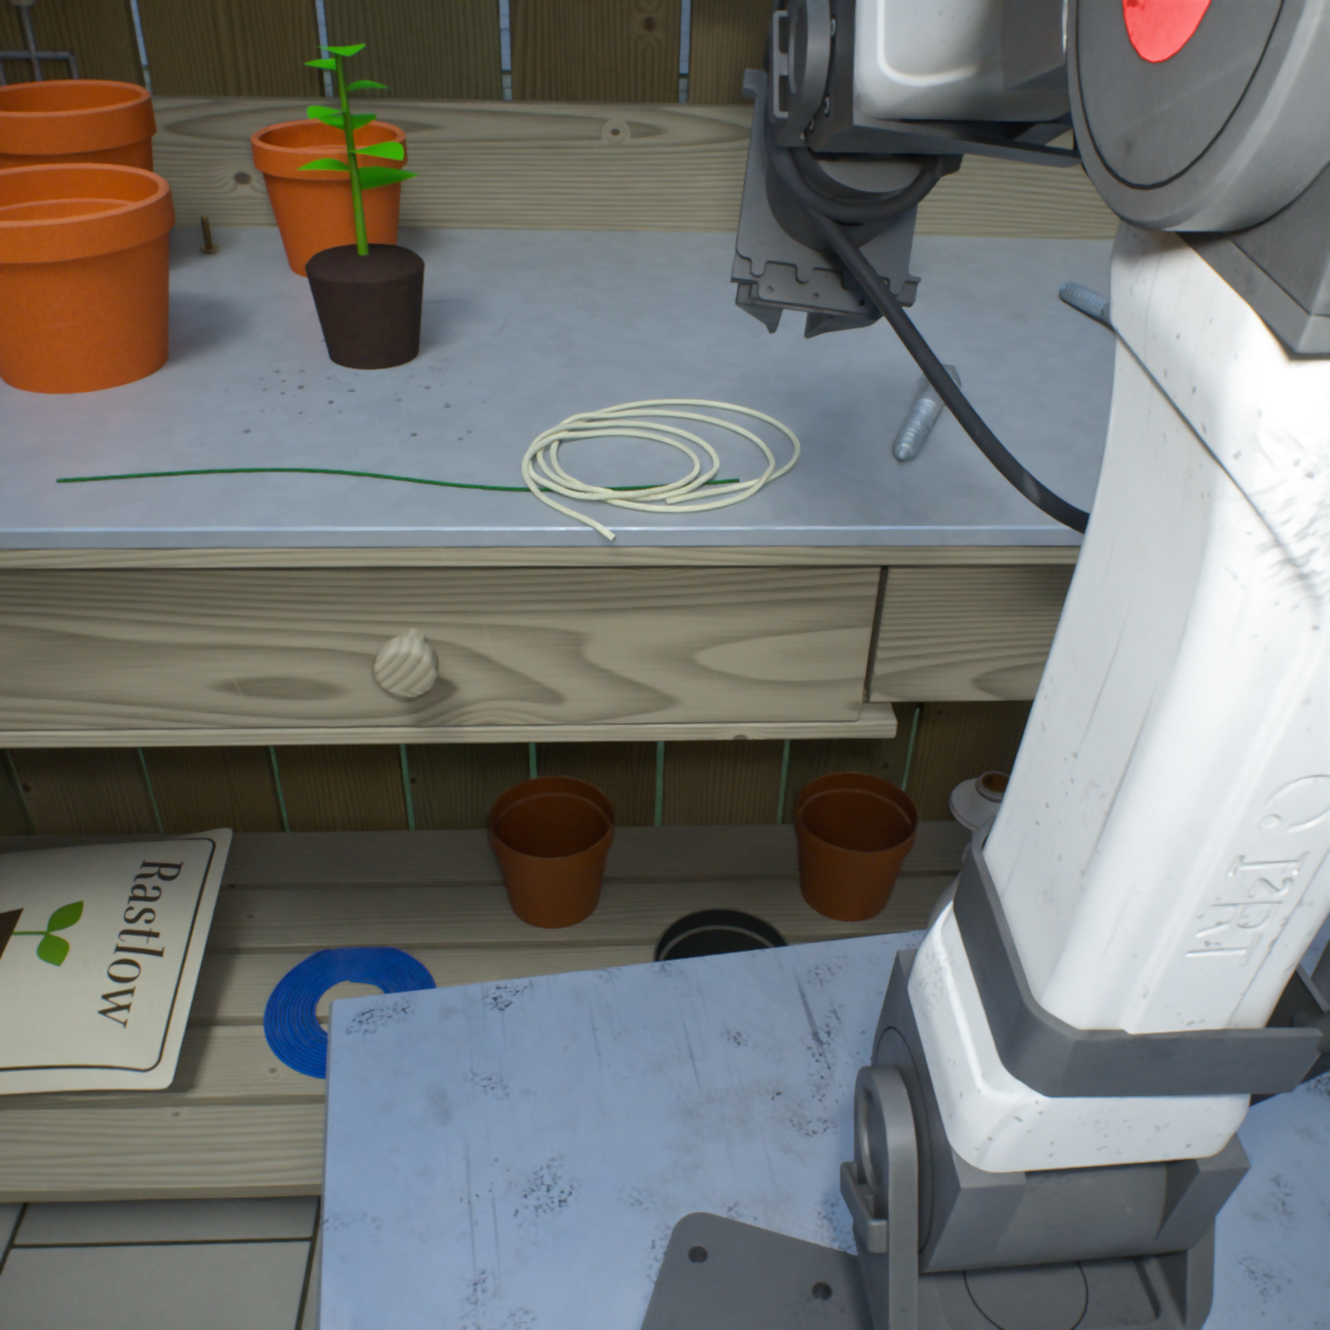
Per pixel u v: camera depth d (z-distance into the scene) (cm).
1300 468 15.2
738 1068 46.2
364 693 71.3
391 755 145.9
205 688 70.4
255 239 101.5
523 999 48.6
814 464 69.4
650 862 140.1
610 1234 40.6
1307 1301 39.3
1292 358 14.4
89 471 66.0
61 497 63.5
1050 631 71.6
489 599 68.2
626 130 102.1
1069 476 69.2
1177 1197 27.9
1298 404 14.6
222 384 76.3
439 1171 42.3
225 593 67.0
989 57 29.0
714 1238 39.6
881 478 68.2
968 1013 26.9
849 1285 38.4
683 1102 44.9
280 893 134.3
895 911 135.0
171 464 67.0
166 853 125.3
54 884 120.6
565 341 84.0
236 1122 110.8
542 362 80.7
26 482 64.8
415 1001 48.3
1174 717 18.8
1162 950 21.9
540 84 105.7
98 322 72.3
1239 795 19.3
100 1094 112.7
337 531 61.8
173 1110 111.6
